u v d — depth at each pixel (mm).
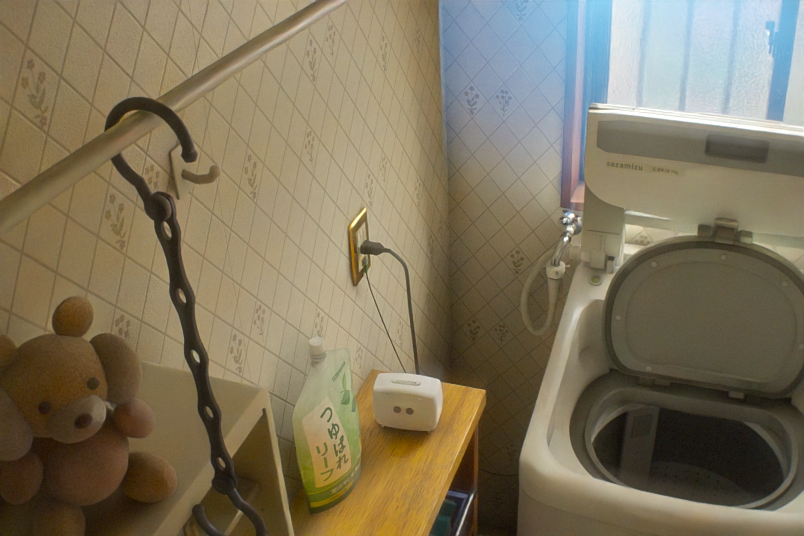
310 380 1338
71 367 712
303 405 1330
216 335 1160
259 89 1169
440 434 1579
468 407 1635
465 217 2073
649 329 1805
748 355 1752
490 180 2000
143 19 912
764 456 1903
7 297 786
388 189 1684
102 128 879
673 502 1500
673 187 1725
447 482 1498
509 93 1875
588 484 1549
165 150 990
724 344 1761
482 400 1655
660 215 1763
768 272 1660
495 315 2189
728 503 2054
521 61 1829
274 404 1355
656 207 1756
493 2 1783
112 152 578
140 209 963
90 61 844
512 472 2447
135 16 898
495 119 1918
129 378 749
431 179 1924
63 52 806
